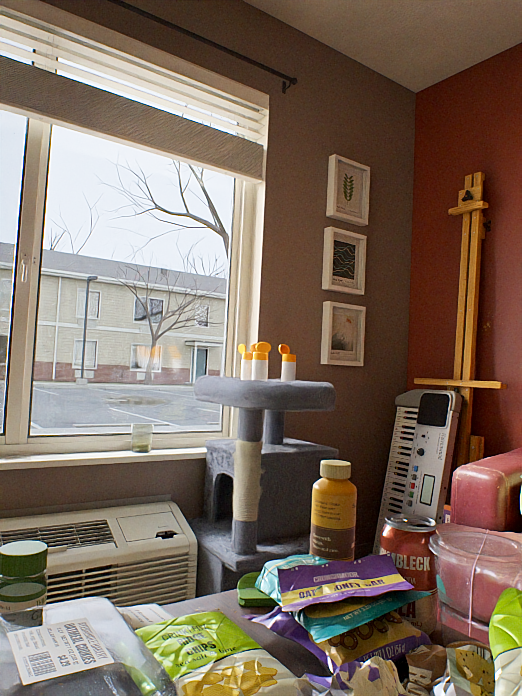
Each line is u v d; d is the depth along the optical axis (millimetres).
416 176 2771
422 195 2731
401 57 2499
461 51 2423
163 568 1671
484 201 2434
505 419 2281
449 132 2617
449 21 2219
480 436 2372
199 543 1760
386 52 2466
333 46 2443
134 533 1675
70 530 1610
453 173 2583
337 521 634
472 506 1688
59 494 1718
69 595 1490
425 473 2232
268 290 2222
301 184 2334
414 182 2779
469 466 1747
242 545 1598
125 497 1849
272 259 2236
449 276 2565
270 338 2226
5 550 481
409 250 2760
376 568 540
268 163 2229
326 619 460
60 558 1492
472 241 2374
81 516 1673
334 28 2312
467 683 392
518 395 2241
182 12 1997
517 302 2272
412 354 2717
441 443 2207
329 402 1681
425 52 2448
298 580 530
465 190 2413
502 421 2292
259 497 1644
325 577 531
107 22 1825
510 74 2363
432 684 408
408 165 2765
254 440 1620
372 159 2604
